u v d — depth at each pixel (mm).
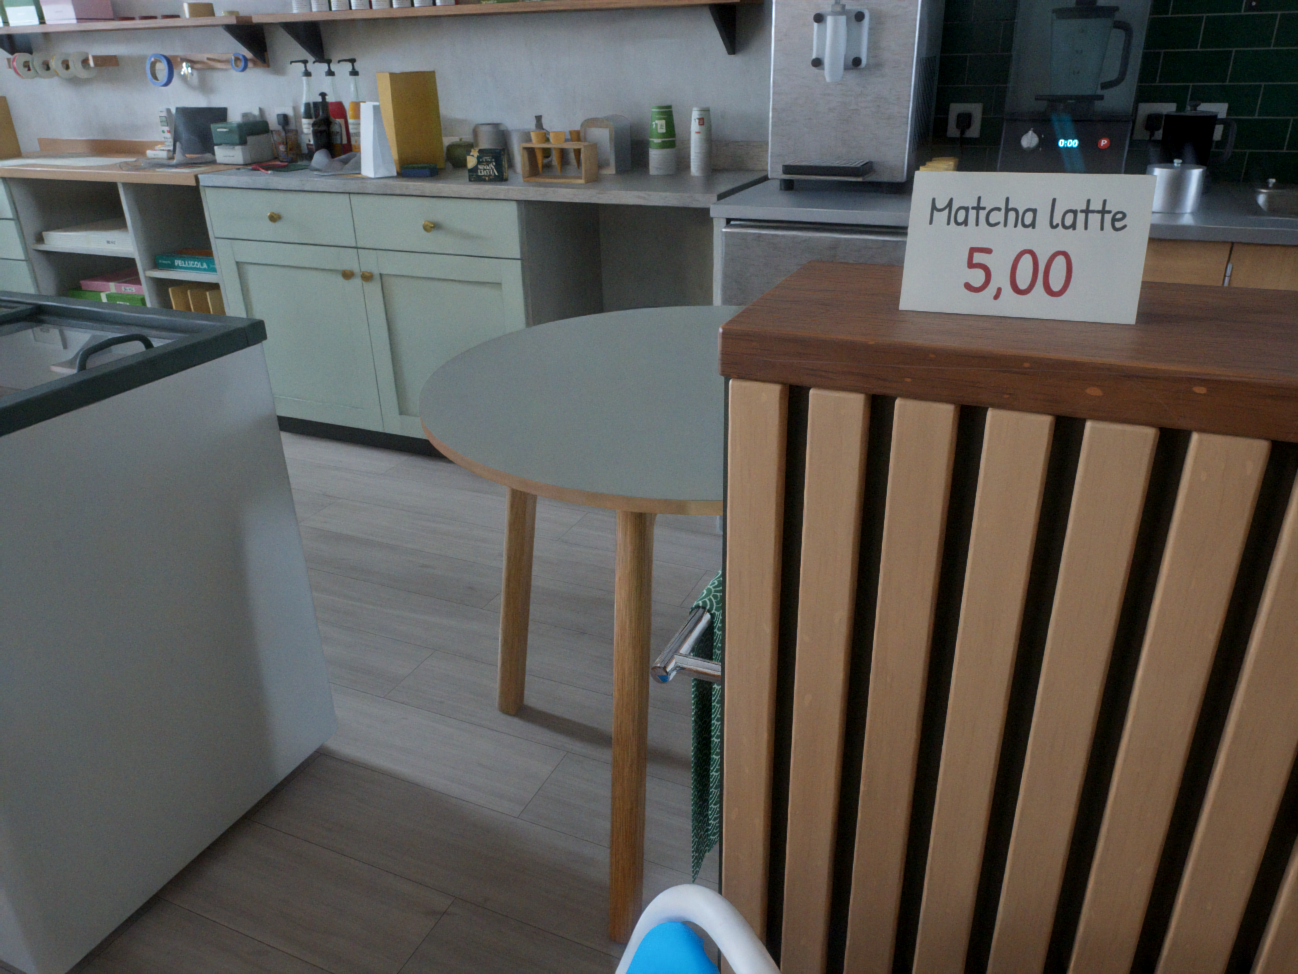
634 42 2825
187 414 1422
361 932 1492
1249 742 489
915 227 531
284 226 3012
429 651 2184
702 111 2660
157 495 1396
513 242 2695
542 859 1617
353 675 2107
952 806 580
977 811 574
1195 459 447
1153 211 2003
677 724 1929
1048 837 561
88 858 1382
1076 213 503
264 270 3129
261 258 3104
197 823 1562
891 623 548
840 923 674
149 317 1577
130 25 3313
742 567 575
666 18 2761
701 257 2987
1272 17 2203
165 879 1519
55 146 3953
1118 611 491
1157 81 2340
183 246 3518
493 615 2316
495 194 2647
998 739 549
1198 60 2291
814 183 2525
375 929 1497
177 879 1597
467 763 1839
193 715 1520
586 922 1499
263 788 1691
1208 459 445
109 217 3858
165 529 1417
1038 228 510
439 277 2846
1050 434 470
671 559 2547
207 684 1537
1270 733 483
